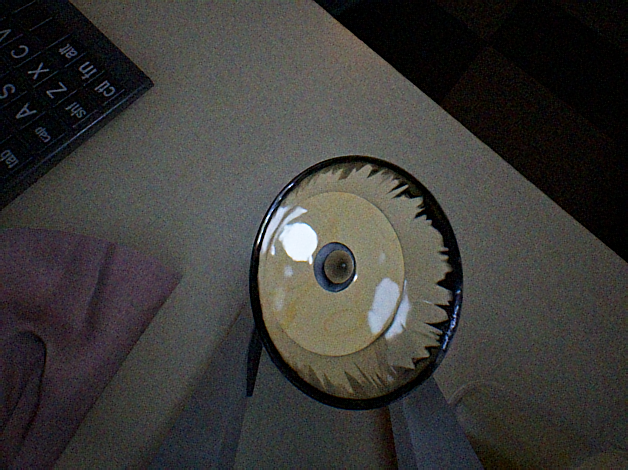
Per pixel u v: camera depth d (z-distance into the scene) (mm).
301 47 302
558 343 230
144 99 266
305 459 192
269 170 255
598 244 261
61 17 274
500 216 261
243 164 255
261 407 199
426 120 287
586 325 237
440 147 278
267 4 317
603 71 1241
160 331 208
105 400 193
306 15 317
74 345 187
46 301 201
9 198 220
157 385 198
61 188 234
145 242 227
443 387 213
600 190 1049
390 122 282
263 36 302
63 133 231
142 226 230
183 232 232
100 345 187
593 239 262
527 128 1108
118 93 249
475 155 279
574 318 238
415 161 271
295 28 309
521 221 261
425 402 118
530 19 1303
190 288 219
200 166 251
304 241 149
